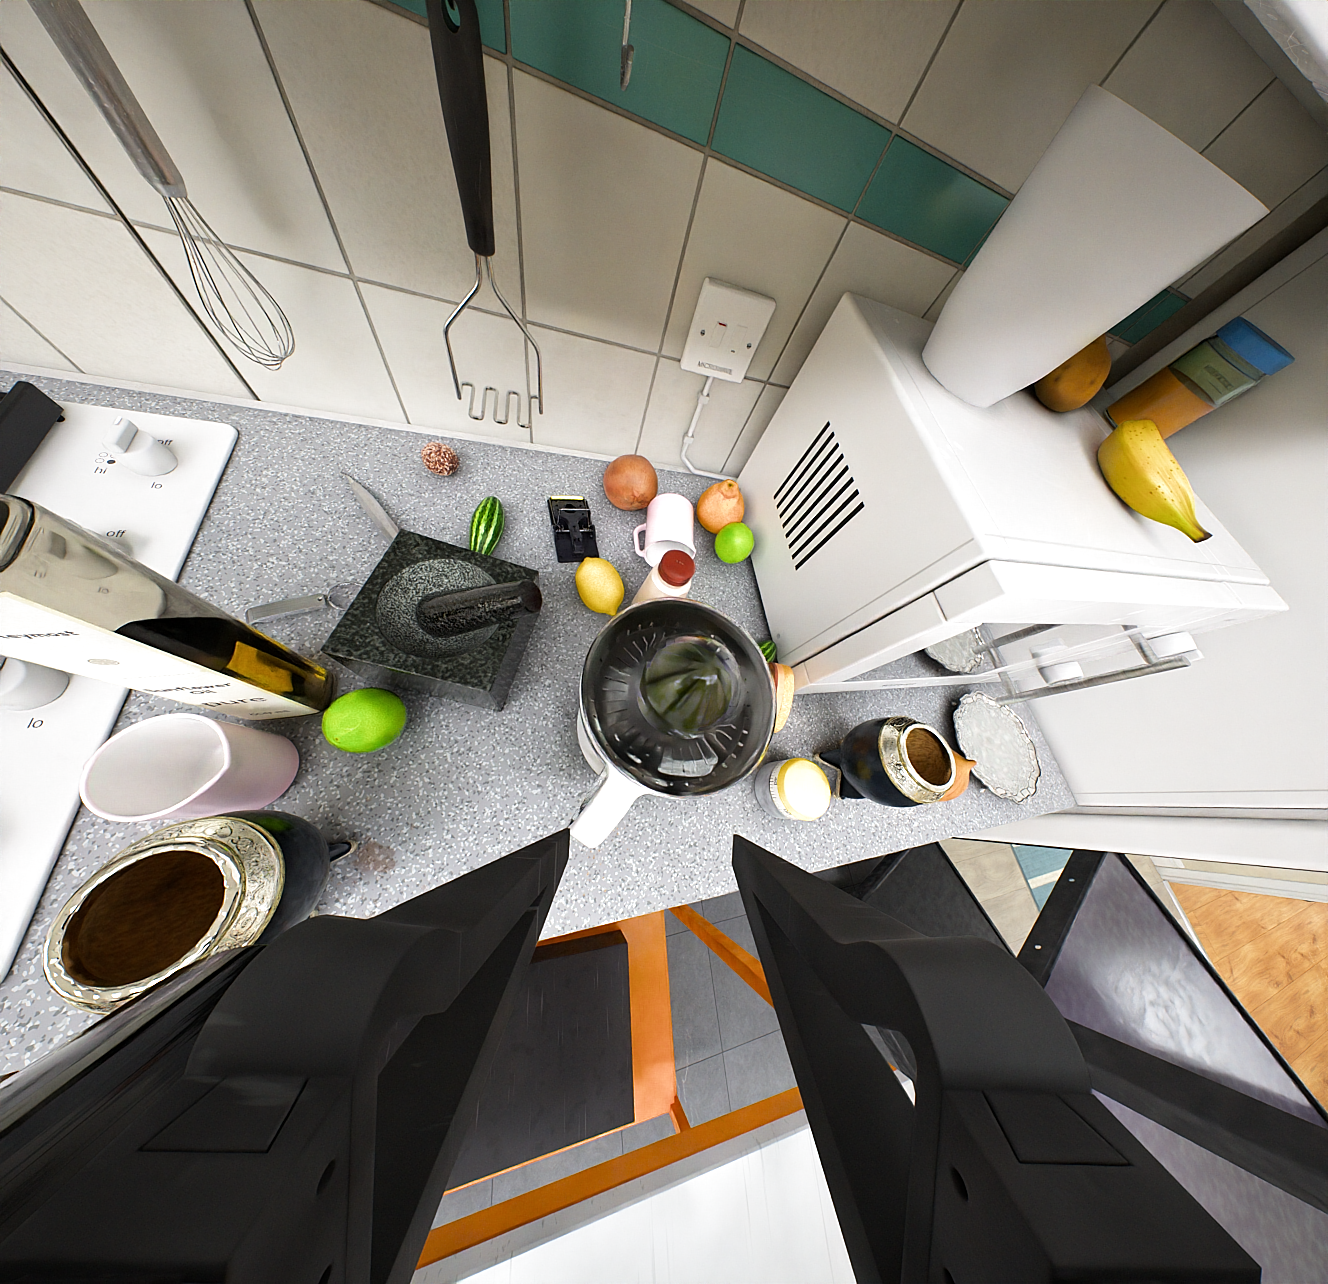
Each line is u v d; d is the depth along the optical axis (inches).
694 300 15.05
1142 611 12.12
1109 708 20.51
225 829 7.75
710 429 20.71
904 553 11.88
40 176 10.42
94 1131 2.73
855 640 13.83
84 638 6.50
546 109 10.46
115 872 6.85
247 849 7.69
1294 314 15.30
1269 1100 28.17
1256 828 16.28
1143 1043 26.97
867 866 53.83
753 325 15.85
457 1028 2.79
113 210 11.15
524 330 13.29
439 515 17.04
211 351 14.60
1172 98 11.71
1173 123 12.21
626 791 8.82
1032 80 11.05
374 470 16.98
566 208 12.26
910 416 11.65
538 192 11.86
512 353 15.98
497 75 9.87
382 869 11.65
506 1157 26.77
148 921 8.14
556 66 9.85
